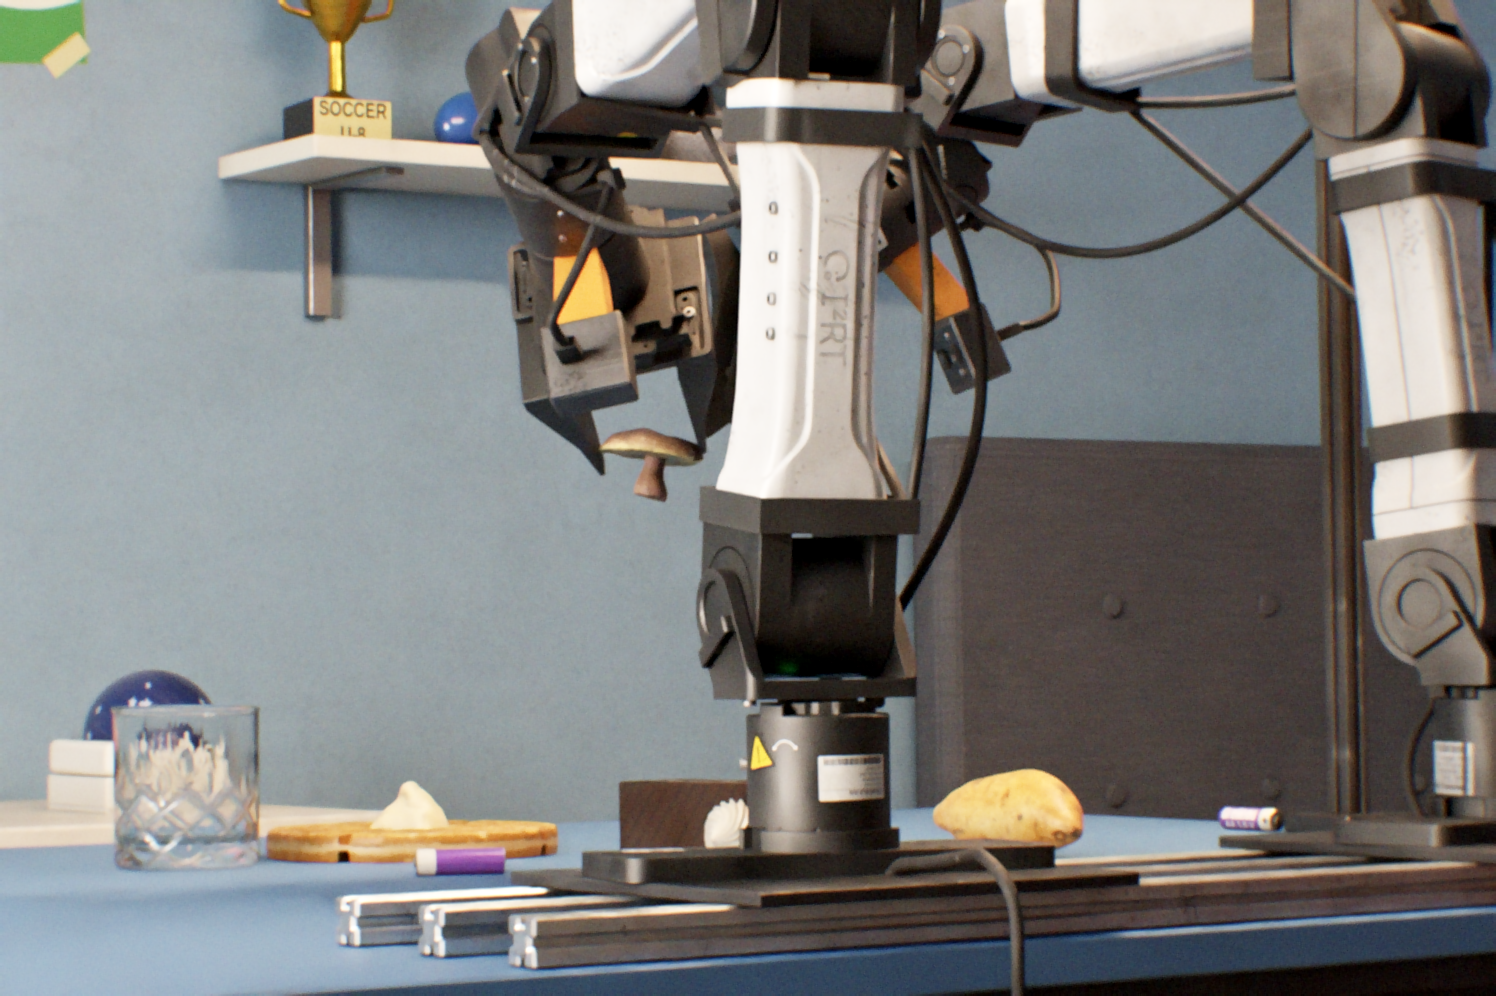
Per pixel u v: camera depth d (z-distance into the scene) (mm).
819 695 1610
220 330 3148
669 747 3385
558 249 1913
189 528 3124
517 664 3298
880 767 1612
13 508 3036
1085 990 1596
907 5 1617
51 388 3059
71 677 3058
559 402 1875
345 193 3221
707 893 1522
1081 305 3680
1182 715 3633
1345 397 2419
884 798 1614
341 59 3126
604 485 3358
